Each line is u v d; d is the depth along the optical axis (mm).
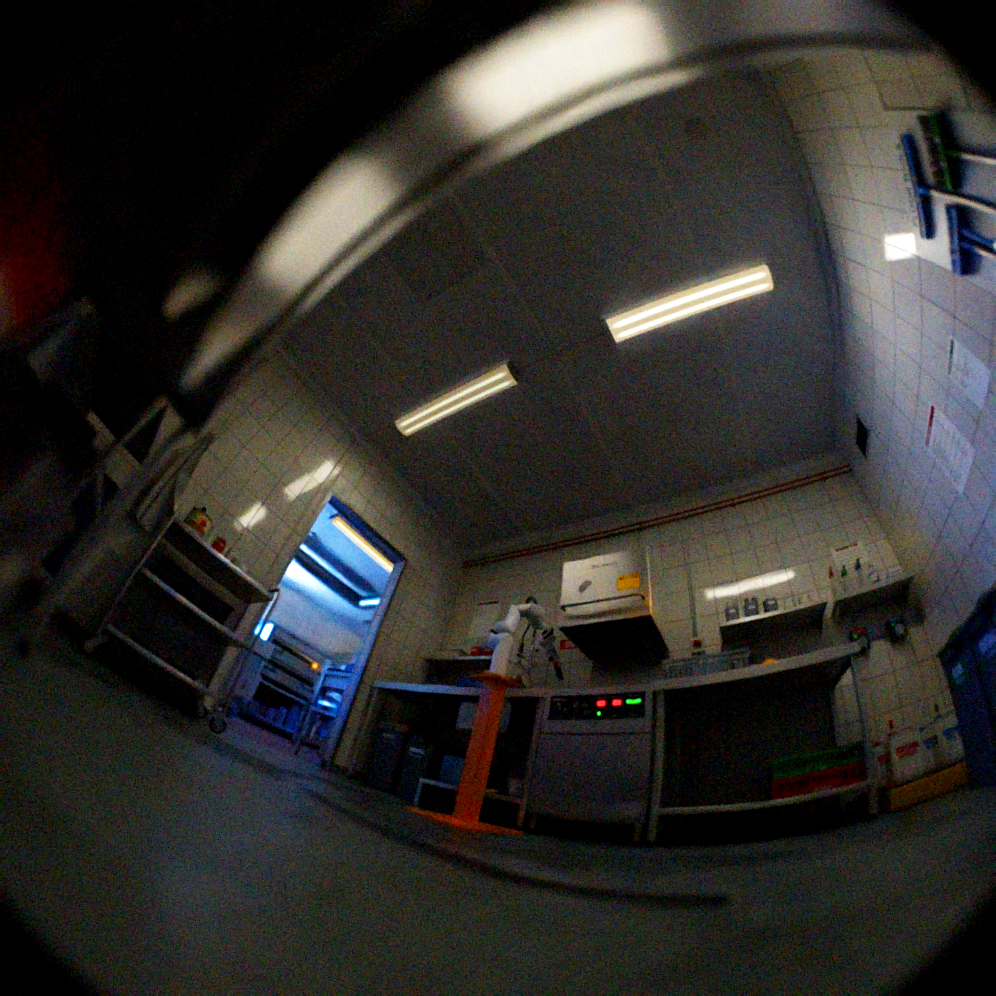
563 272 2156
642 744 1547
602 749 1638
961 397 770
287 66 143
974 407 694
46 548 418
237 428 2451
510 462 3454
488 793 1765
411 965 170
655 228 1801
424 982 144
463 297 2410
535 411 3005
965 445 812
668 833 1569
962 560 923
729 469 2972
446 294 2411
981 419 663
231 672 1966
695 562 2833
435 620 3802
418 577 3770
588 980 163
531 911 381
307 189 349
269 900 207
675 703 1951
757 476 2928
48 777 134
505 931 291
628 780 1449
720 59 193
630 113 1296
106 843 124
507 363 2720
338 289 2471
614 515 3655
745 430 2653
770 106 965
